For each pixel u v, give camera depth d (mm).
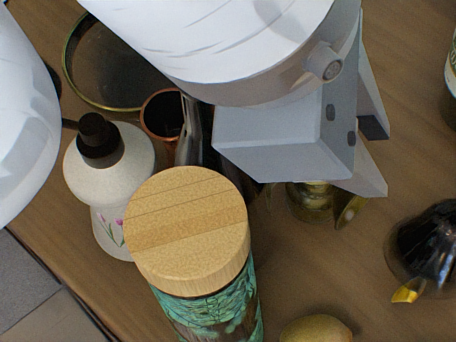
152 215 431
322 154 285
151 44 223
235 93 256
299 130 275
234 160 300
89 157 539
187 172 439
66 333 750
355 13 256
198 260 419
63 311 759
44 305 762
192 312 473
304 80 257
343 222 643
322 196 641
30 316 759
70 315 757
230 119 287
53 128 214
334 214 620
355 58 318
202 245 422
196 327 504
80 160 560
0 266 1654
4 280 1641
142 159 566
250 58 236
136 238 426
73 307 760
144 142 574
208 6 207
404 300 619
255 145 282
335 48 255
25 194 216
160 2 200
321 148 280
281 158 293
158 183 438
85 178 559
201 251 421
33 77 206
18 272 1646
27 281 1637
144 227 428
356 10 257
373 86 387
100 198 560
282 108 280
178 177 439
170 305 472
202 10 207
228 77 245
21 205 220
